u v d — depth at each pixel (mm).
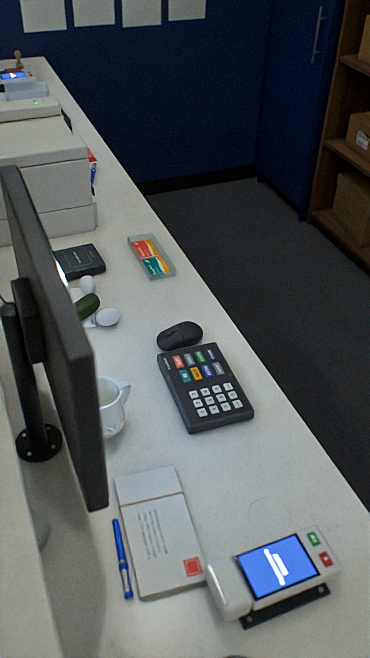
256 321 2837
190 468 1081
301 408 2412
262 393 1230
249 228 3507
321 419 2369
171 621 870
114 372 1268
